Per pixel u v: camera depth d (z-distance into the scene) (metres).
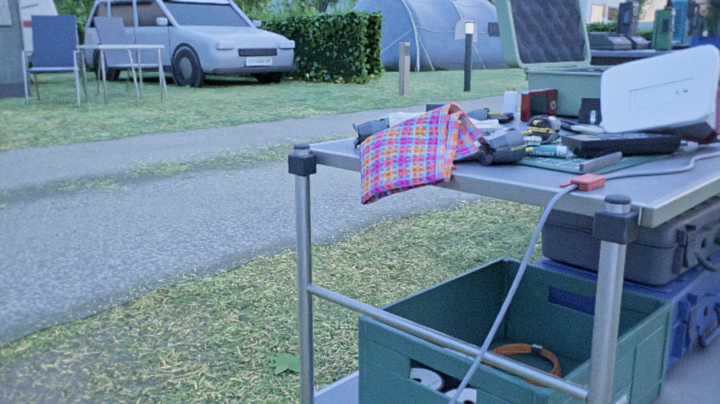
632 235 0.593
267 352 1.599
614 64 1.631
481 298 1.151
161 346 1.630
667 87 0.843
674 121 0.821
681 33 2.110
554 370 1.063
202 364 1.535
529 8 1.360
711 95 0.798
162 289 2.004
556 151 0.804
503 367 0.710
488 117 1.019
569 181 0.692
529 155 0.817
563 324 1.125
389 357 0.902
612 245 0.595
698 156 0.813
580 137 0.814
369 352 0.930
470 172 0.739
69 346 1.623
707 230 1.175
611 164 0.766
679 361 1.136
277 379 1.471
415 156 0.761
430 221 2.728
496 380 0.776
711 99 0.799
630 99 0.876
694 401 1.010
